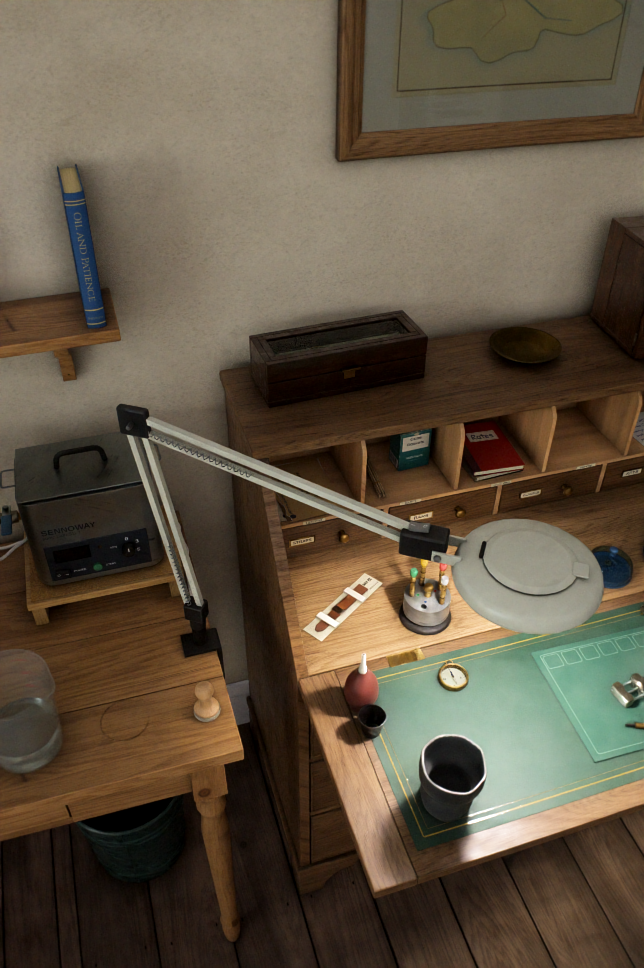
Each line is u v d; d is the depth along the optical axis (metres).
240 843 1.848
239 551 1.683
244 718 2.087
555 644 1.338
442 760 1.110
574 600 0.966
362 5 1.144
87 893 1.753
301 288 1.408
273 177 1.273
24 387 1.363
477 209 1.416
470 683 1.276
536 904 1.743
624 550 1.514
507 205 1.429
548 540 1.034
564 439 1.647
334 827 1.625
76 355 1.356
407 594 1.353
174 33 1.106
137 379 1.419
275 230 1.328
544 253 1.514
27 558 1.403
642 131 1.393
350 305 1.458
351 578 1.453
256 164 1.252
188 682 1.274
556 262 1.535
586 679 1.280
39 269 1.250
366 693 1.192
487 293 1.531
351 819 1.099
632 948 1.669
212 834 1.369
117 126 1.157
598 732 1.205
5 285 1.248
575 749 1.185
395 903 1.744
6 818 1.115
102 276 1.287
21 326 1.197
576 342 1.518
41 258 1.240
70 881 1.773
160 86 1.142
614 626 1.369
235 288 1.370
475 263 1.483
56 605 1.336
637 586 1.442
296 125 1.234
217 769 1.243
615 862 1.815
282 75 1.183
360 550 1.510
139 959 1.649
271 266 1.365
